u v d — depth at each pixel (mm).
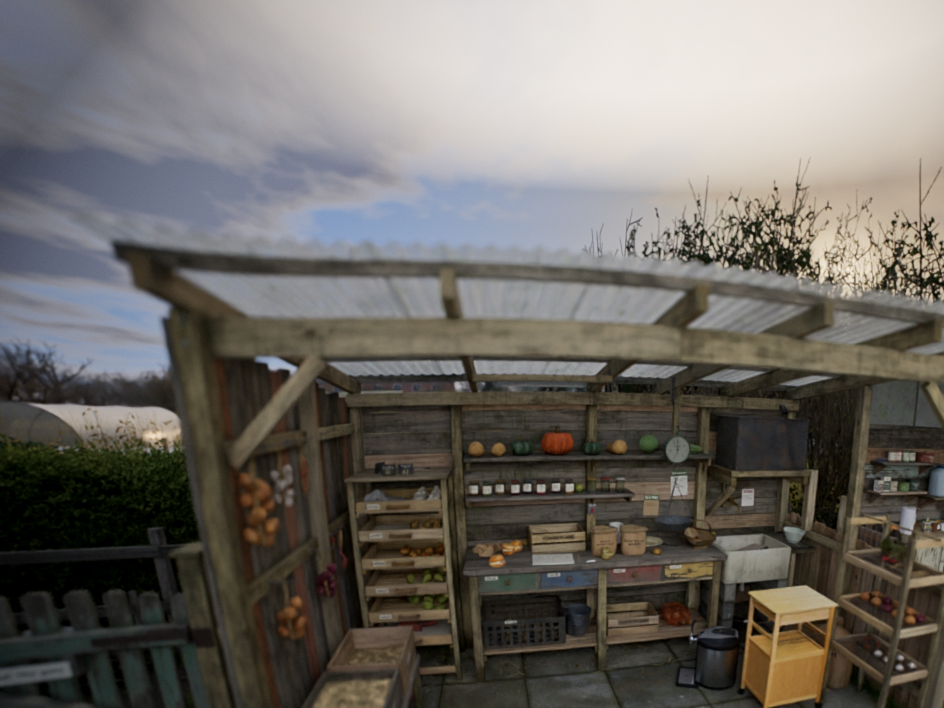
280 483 1908
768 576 3850
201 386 1439
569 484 3629
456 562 3641
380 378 3328
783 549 3826
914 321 1981
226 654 1640
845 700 3216
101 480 3272
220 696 2069
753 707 3169
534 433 3702
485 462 3657
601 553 3489
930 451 4637
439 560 3174
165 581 3238
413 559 3128
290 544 2235
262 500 1701
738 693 3298
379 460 3451
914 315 1969
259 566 1908
